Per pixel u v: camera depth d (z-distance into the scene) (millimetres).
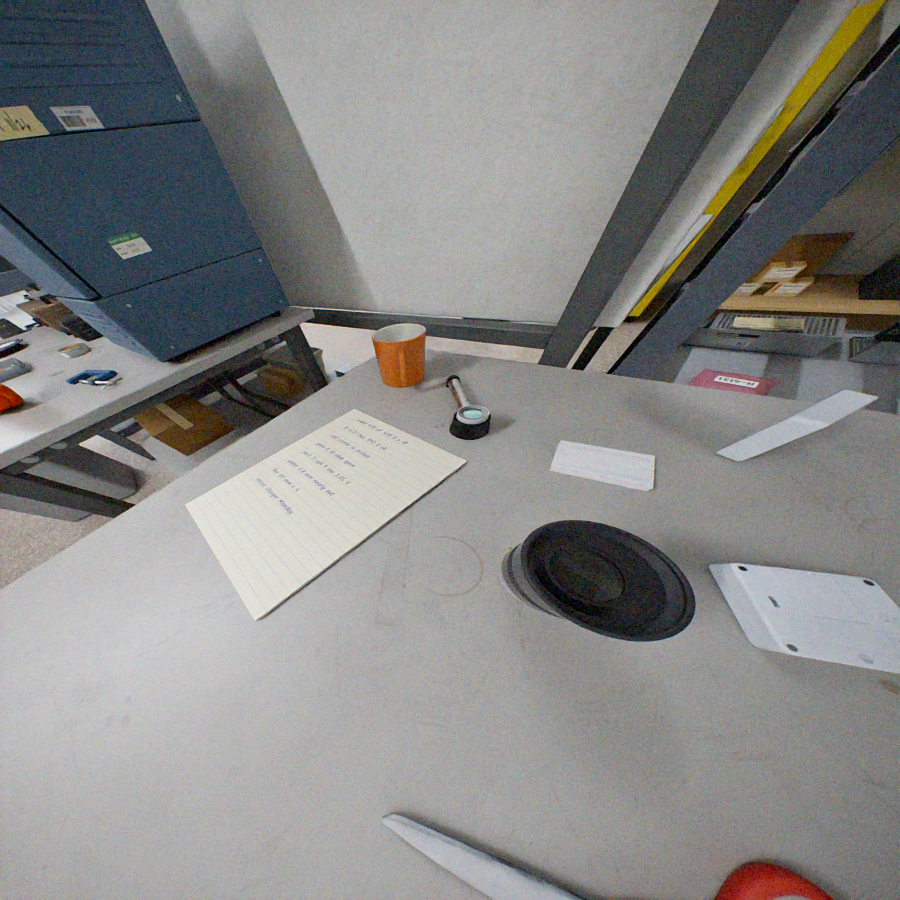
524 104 246
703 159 221
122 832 155
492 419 336
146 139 308
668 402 305
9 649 241
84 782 172
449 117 278
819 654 143
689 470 245
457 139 287
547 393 351
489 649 182
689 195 239
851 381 475
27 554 1271
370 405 403
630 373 432
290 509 288
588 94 225
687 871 118
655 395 315
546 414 325
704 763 136
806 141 439
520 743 151
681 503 226
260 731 174
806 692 146
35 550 1279
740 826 123
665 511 224
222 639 216
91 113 276
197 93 390
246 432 1332
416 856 132
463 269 393
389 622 204
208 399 2043
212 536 281
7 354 753
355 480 300
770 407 276
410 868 130
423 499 273
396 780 150
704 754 138
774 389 493
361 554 245
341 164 366
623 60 205
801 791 126
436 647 188
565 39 211
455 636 190
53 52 245
